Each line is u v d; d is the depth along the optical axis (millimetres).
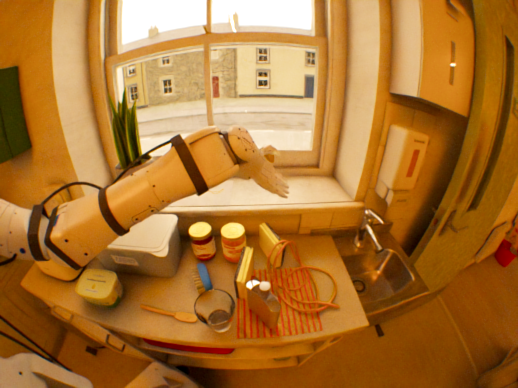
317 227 649
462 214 460
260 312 382
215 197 632
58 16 210
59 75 333
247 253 472
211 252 544
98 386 537
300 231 654
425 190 599
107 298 348
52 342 559
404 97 415
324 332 356
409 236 742
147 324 360
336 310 403
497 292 743
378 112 446
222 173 306
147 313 386
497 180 394
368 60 411
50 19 191
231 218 621
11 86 232
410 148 397
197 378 775
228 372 829
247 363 810
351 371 762
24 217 157
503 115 261
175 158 281
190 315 393
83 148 530
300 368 840
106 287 369
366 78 445
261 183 466
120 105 503
